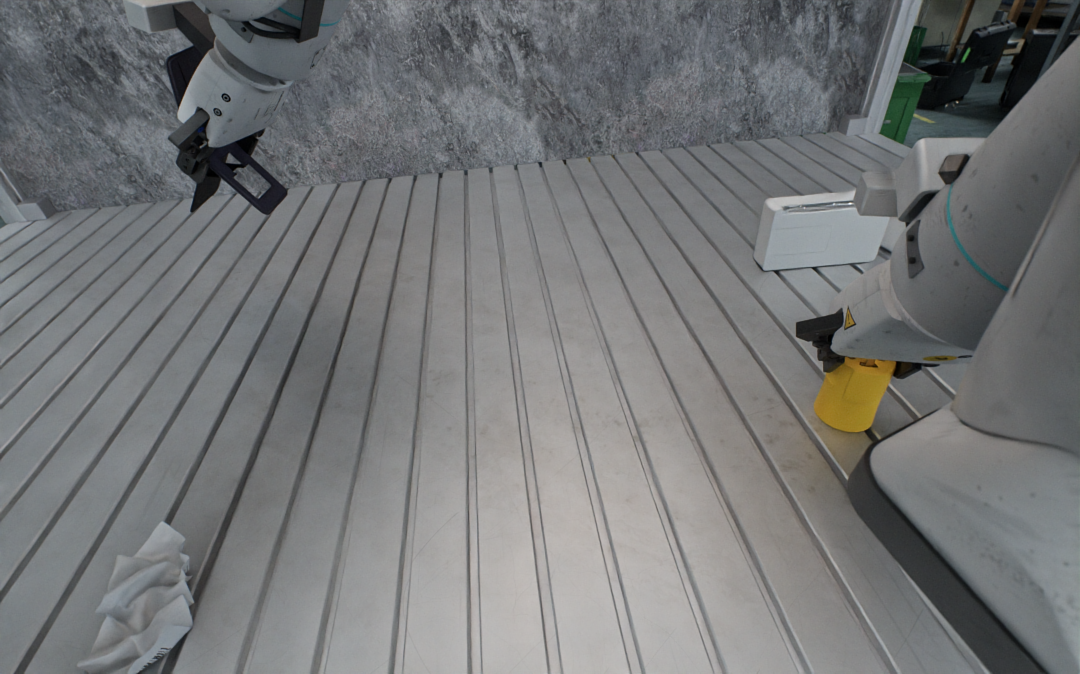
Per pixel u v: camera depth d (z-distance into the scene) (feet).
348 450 1.761
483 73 3.488
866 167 3.431
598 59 3.525
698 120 3.851
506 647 1.242
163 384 2.096
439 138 3.699
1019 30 20.496
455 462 1.693
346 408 1.923
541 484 1.605
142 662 1.229
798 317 2.194
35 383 2.151
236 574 1.431
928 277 0.933
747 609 1.277
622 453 1.681
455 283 2.580
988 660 0.523
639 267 2.595
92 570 1.466
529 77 3.538
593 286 2.482
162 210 3.578
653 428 1.756
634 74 3.609
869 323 1.196
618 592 1.368
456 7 3.250
